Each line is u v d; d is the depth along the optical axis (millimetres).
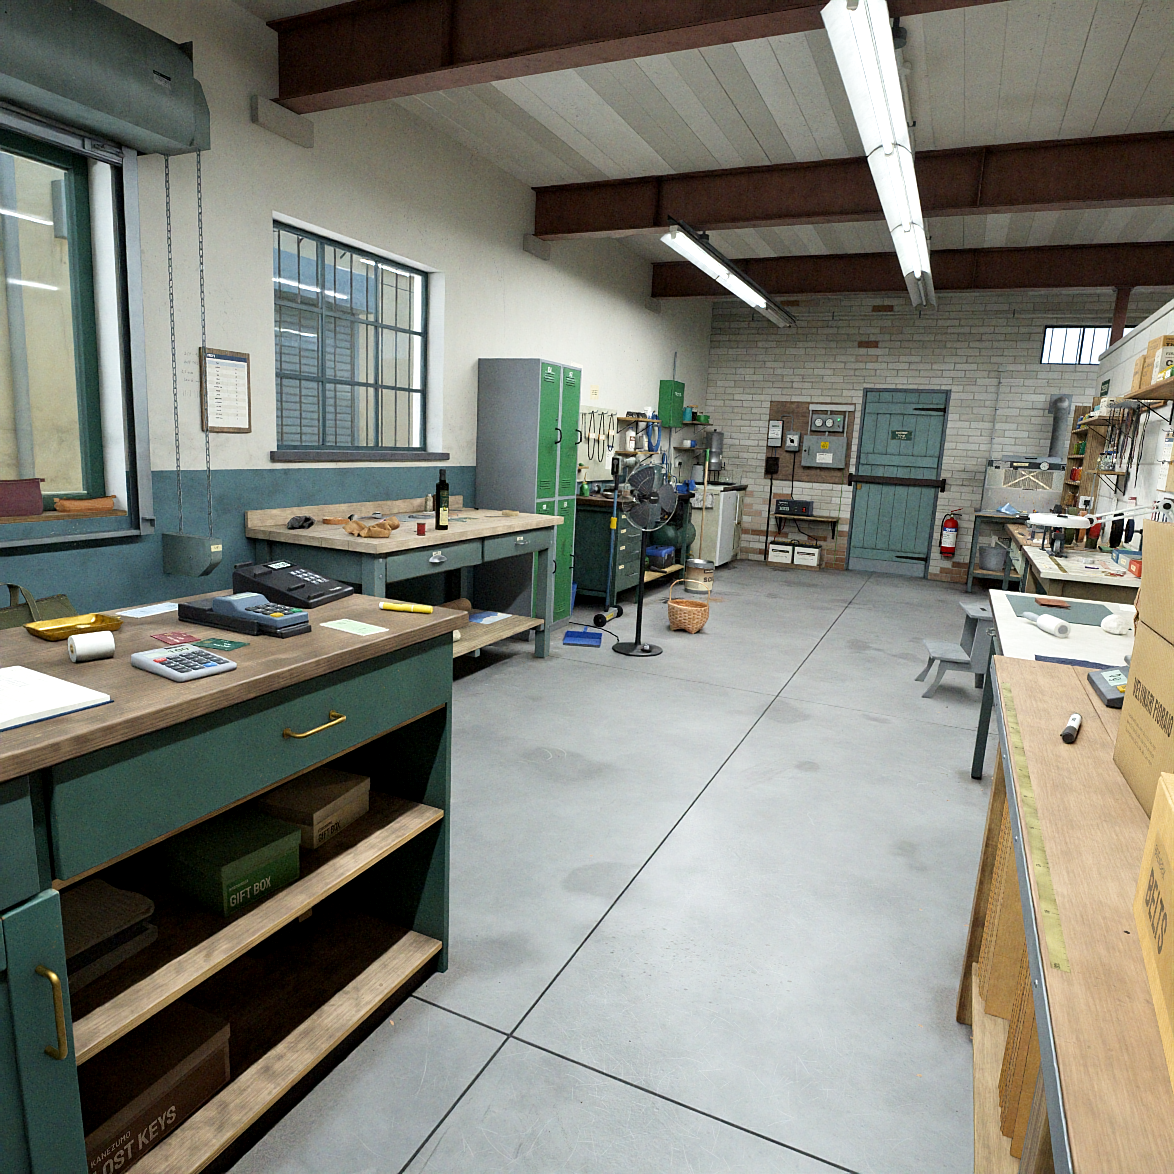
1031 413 8055
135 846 1105
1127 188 4024
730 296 7189
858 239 6214
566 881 2387
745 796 3034
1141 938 721
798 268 6921
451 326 4730
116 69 2453
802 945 2130
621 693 4209
